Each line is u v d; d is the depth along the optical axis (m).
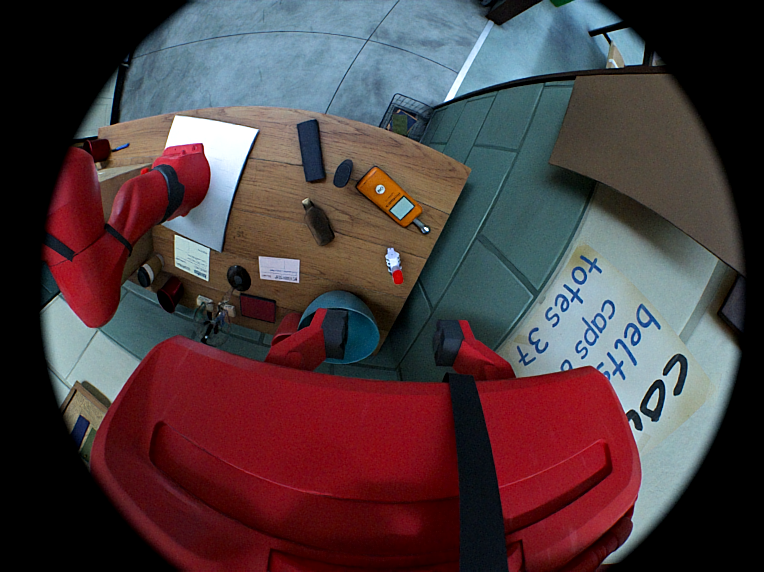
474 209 0.499
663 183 0.059
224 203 0.365
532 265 0.314
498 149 0.431
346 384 0.060
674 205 0.052
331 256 0.501
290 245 0.468
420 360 0.581
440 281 0.583
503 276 0.375
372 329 0.545
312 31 0.487
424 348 0.578
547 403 0.054
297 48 0.558
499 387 0.062
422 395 0.059
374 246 0.503
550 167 0.280
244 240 0.436
